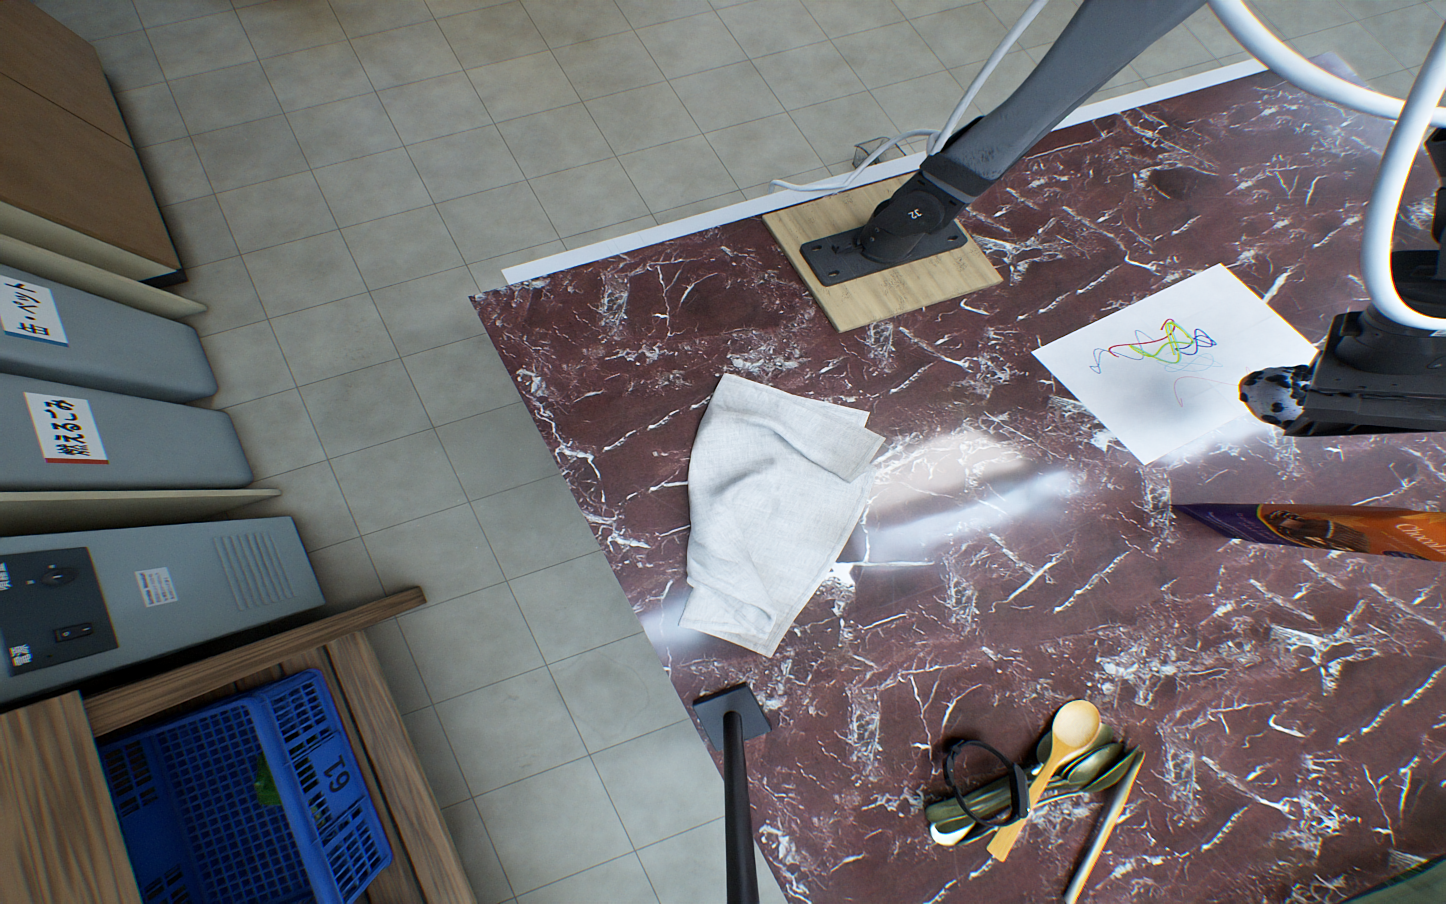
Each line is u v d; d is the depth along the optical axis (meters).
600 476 0.509
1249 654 0.486
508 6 1.599
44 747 0.514
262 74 1.524
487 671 1.182
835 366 0.539
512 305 0.546
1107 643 0.485
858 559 0.497
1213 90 0.628
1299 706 0.477
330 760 0.910
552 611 1.214
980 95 1.565
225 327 1.350
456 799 1.125
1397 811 0.459
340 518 1.250
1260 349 0.554
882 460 0.519
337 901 0.801
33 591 0.723
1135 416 0.534
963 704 0.471
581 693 1.177
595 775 1.142
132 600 0.830
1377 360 0.339
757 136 1.515
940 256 0.558
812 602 0.487
